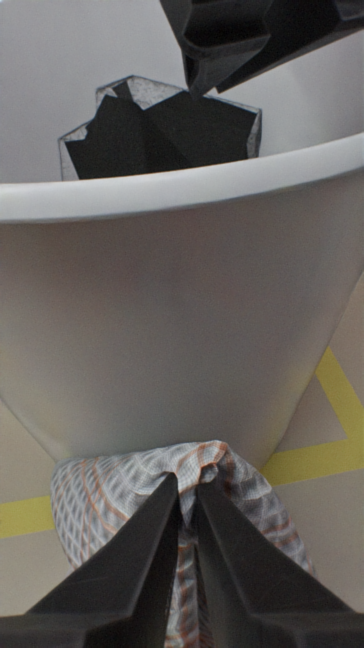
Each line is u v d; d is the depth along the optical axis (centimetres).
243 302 12.6
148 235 9.8
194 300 11.9
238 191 8.0
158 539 8.3
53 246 9.9
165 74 29.3
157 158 23.9
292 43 16.0
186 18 11.8
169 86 29.8
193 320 12.6
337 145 8.4
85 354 13.6
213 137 29.6
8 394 18.6
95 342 13.0
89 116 30.5
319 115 25.3
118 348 13.3
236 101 29.1
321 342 19.0
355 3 14.1
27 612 6.3
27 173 30.2
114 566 7.4
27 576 26.8
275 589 6.7
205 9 11.6
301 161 8.2
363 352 37.8
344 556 26.8
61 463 21.3
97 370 14.3
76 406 16.8
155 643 8.0
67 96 29.1
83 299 11.4
